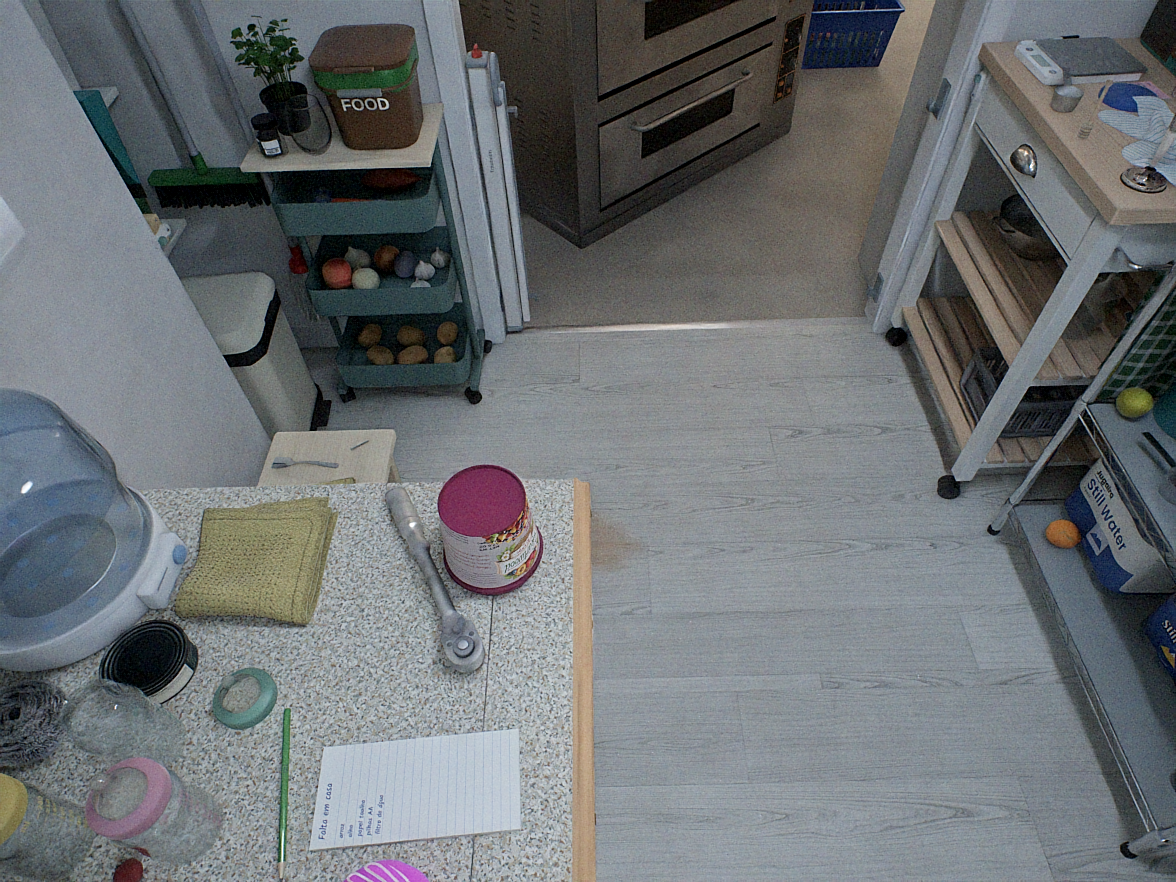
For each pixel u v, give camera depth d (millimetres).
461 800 689
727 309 2502
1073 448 1876
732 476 2056
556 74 2300
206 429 1632
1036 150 1537
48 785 713
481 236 2099
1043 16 1688
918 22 3931
